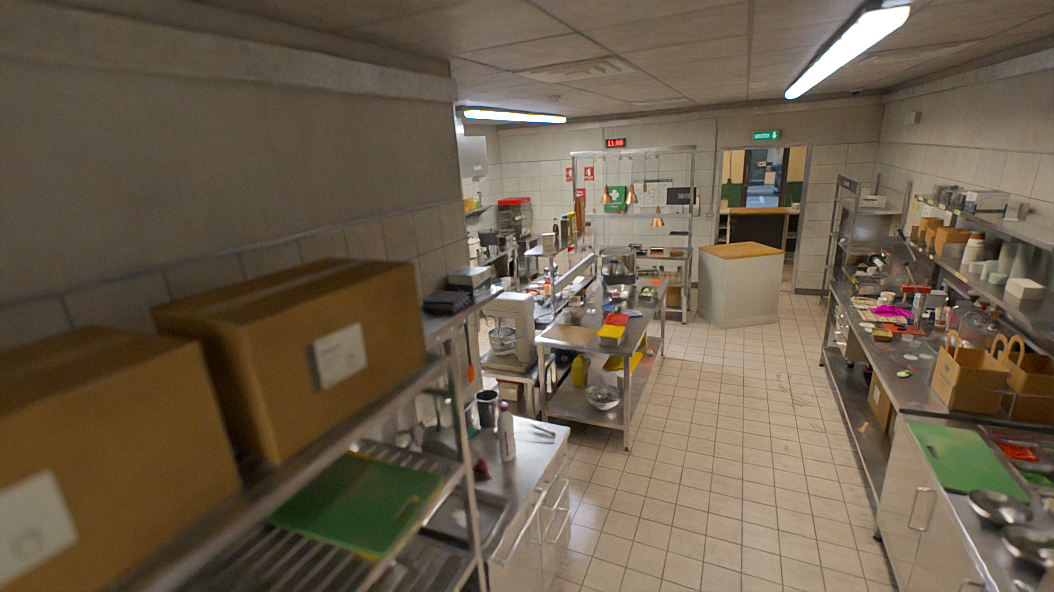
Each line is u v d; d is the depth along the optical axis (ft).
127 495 2.236
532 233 27.173
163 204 3.726
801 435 11.979
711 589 8.087
